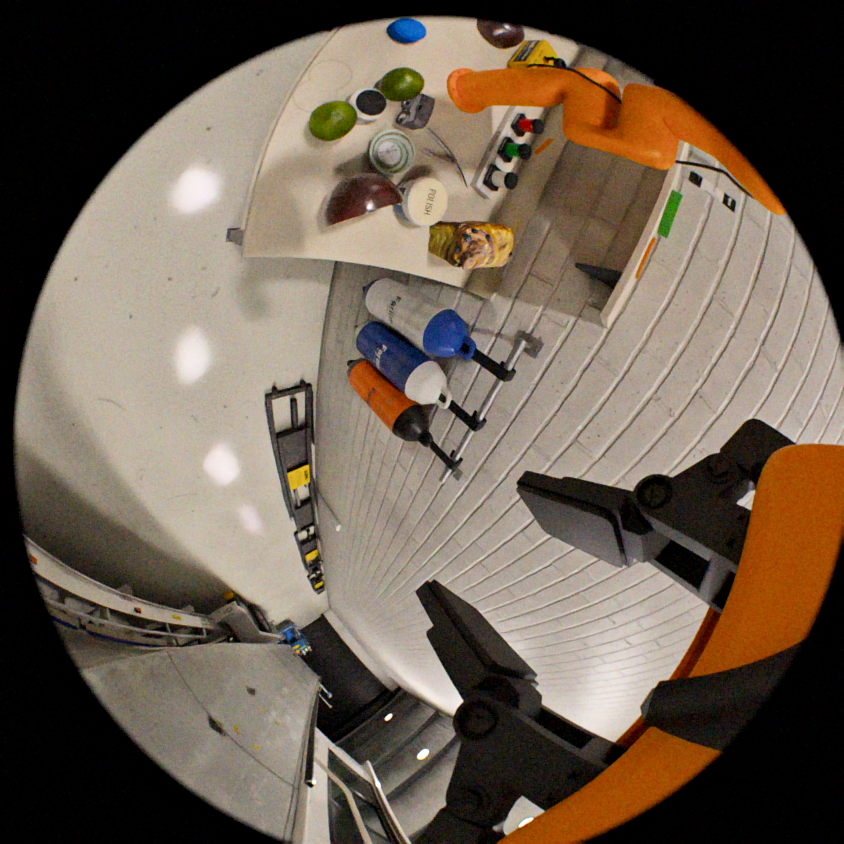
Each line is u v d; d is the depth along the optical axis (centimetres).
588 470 58.8
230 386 104.1
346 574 288.9
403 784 155.9
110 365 37.3
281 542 246.3
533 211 42.1
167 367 66.8
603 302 42.9
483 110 18.4
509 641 105.4
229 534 167.6
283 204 20.5
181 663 45.5
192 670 49.2
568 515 6.1
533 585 83.5
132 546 76.3
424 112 14.4
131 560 76.2
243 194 44.1
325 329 128.1
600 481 57.0
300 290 100.7
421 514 118.0
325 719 451.9
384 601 219.5
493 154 29.1
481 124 22.0
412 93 10.2
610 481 55.0
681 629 39.8
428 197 30.2
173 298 51.7
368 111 12.2
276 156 13.1
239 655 114.3
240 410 118.4
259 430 138.9
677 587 42.5
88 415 32.2
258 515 187.3
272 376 123.0
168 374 69.0
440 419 90.1
